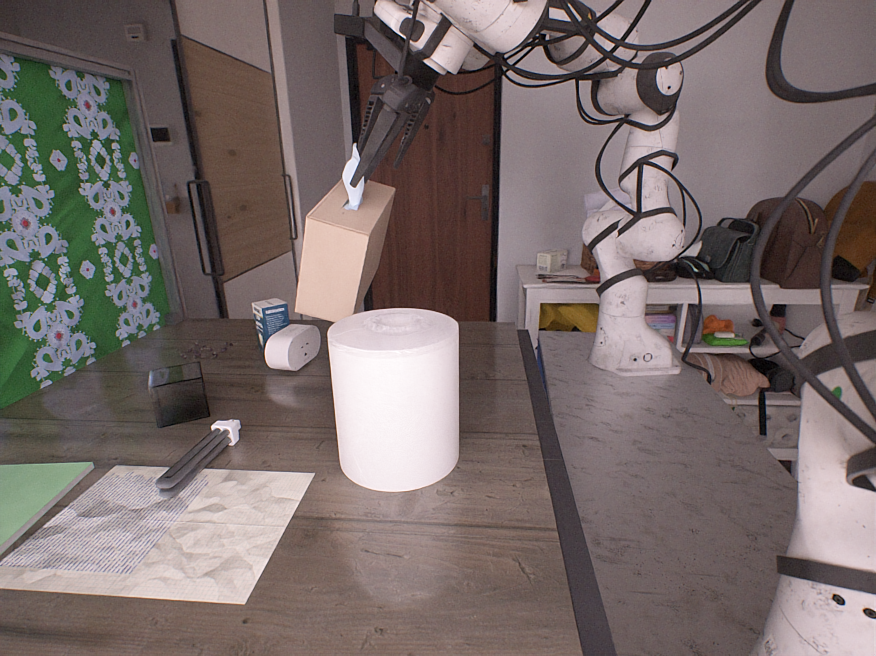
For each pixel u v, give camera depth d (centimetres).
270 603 47.1
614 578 61.0
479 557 52.2
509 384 92.6
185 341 118.2
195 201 160.1
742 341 184.6
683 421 97.2
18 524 56.7
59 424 80.8
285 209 246.0
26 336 91.0
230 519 58.4
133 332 119.0
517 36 55.3
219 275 171.3
